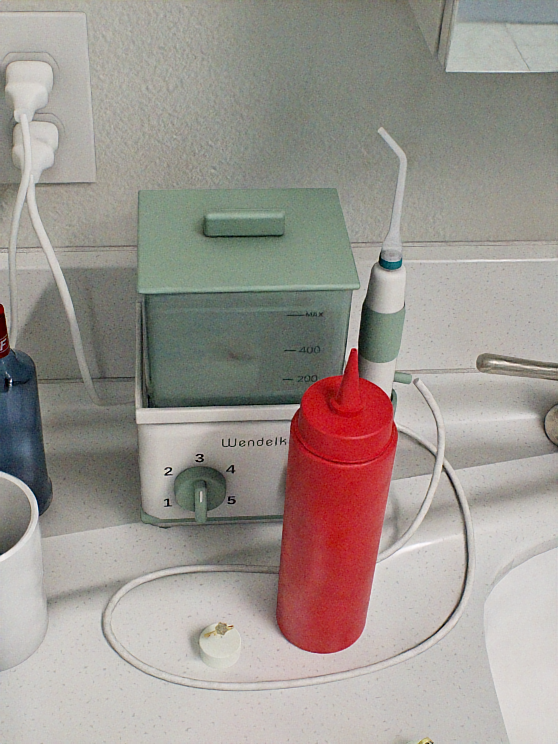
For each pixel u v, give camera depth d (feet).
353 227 2.482
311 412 1.748
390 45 2.201
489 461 2.476
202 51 2.174
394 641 2.105
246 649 2.077
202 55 2.180
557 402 2.634
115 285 2.443
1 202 2.358
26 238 2.423
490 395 2.642
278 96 2.253
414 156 2.375
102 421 2.516
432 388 2.651
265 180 2.381
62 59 2.141
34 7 2.085
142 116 2.255
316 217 2.053
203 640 2.045
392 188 2.423
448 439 2.523
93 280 2.429
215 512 2.232
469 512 2.341
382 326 2.027
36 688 1.993
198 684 2.000
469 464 2.466
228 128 2.291
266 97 2.252
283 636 2.102
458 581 2.219
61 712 1.959
